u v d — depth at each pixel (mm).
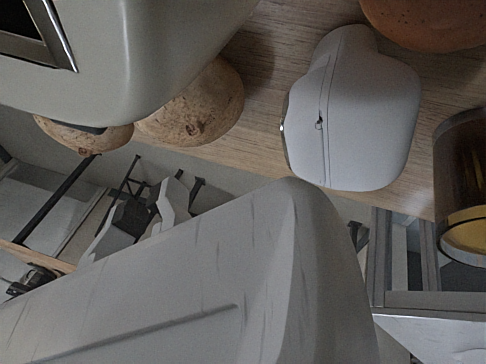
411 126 171
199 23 88
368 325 82
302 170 207
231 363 72
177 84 101
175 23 77
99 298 113
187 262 97
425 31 143
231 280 83
